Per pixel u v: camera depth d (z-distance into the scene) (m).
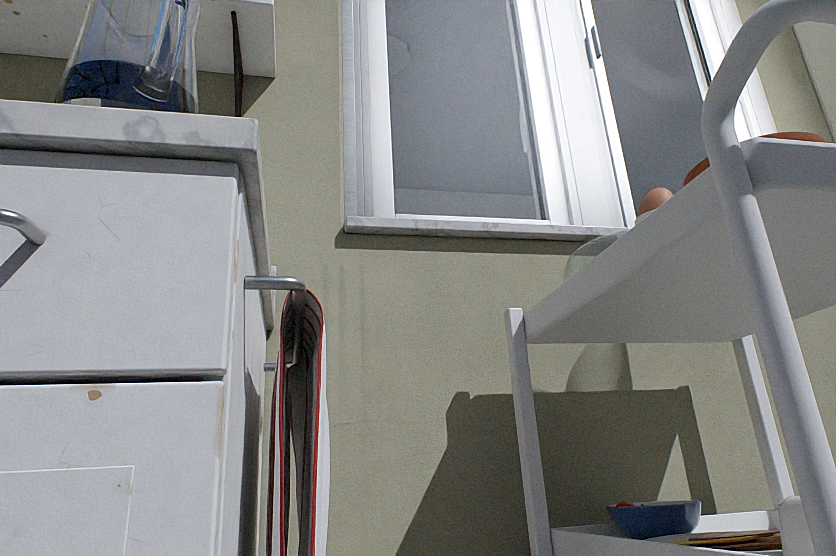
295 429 0.708
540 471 0.784
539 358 0.947
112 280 0.377
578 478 0.889
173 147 0.410
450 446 0.865
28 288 0.365
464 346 0.926
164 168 0.413
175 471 0.345
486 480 0.858
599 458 0.907
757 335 0.397
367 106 1.207
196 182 0.414
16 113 0.392
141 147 0.407
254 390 0.624
